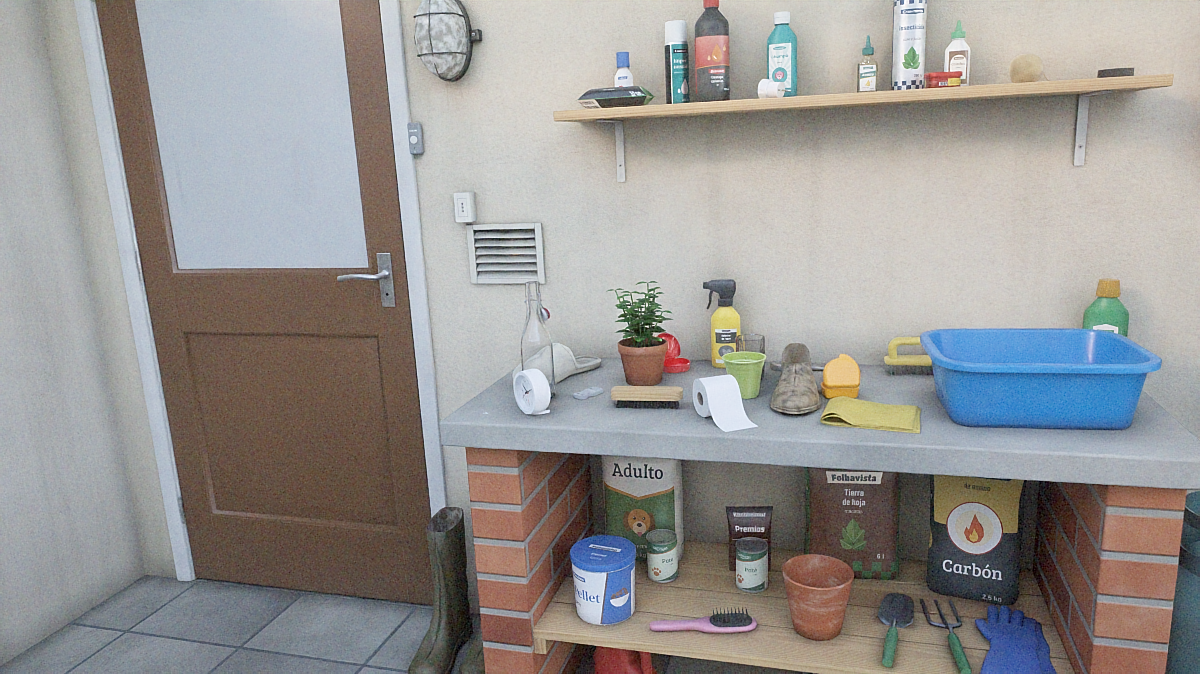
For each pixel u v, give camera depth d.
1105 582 1.493
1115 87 1.571
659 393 1.733
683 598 1.961
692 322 2.108
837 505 1.972
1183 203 1.757
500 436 1.705
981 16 1.779
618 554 1.873
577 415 1.732
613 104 1.896
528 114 2.100
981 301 1.910
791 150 1.947
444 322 2.301
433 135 2.183
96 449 2.639
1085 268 1.836
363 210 2.300
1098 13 1.720
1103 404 1.486
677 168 2.029
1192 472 1.367
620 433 1.631
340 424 2.482
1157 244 1.787
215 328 2.521
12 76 2.353
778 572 2.056
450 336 2.306
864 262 1.960
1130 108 1.743
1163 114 1.730
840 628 1.782
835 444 1.519
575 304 2.183
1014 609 1.851
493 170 2.160
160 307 2.560
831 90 1.894
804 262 1.998
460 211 2.175
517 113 2.107
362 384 2.428
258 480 2.616
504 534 1.816
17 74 2.367
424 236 2.257
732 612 1.893
